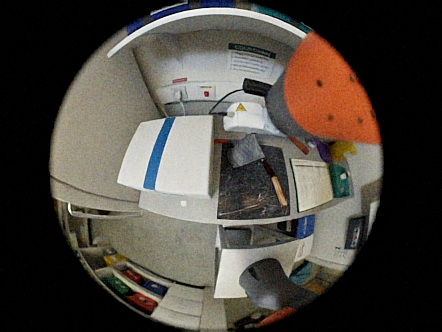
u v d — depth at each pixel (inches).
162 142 9.64
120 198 10.67
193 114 22.02
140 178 8.02
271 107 4.25
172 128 10.46
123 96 8.21
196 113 21.71
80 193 3.27
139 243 35.58
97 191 6.23
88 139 4.48
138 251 32.90
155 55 7.49
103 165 7.56
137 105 12.13
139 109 13.00
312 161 17.14
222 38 6.07
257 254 12.14
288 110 3.18
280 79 2.75
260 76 11.87
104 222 35.58
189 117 11.16
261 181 15.88
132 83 8.66
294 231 27.05
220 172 16.51
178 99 15.86
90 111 3.55
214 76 13.39
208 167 8.61
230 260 11.93
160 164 8.63
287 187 15.33
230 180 15.98
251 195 14.97
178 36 5.00
